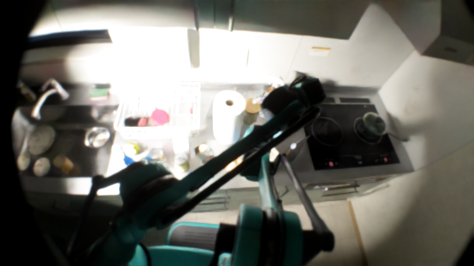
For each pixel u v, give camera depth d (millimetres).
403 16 476
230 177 339
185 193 366
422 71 1176
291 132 396
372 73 1389
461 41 405
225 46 1082
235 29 622
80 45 1036
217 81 1296
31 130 1160
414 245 1207
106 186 351
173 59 1042
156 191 329
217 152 1111
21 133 1072
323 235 242
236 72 1251
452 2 377
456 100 975
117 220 373
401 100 1346
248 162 354
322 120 1328
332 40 1120
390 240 1415
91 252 406
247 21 603
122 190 333
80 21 519
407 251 1257
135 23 559
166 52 1000
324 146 1230
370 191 1655
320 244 235
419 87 1203
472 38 409
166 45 967
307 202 325
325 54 1203
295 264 241
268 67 1245
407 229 1276
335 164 1178
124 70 1126
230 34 1024
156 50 979
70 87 1149
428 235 1115
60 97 1097
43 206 1180
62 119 1191
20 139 1058
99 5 494
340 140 1270
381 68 1353
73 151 1160
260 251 245
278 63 1226
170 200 330
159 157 936
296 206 1868
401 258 1299
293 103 463
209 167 387
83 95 1155
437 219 1068
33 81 1060
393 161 1252
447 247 973
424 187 1172
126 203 326
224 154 402
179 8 543
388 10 521
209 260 680
